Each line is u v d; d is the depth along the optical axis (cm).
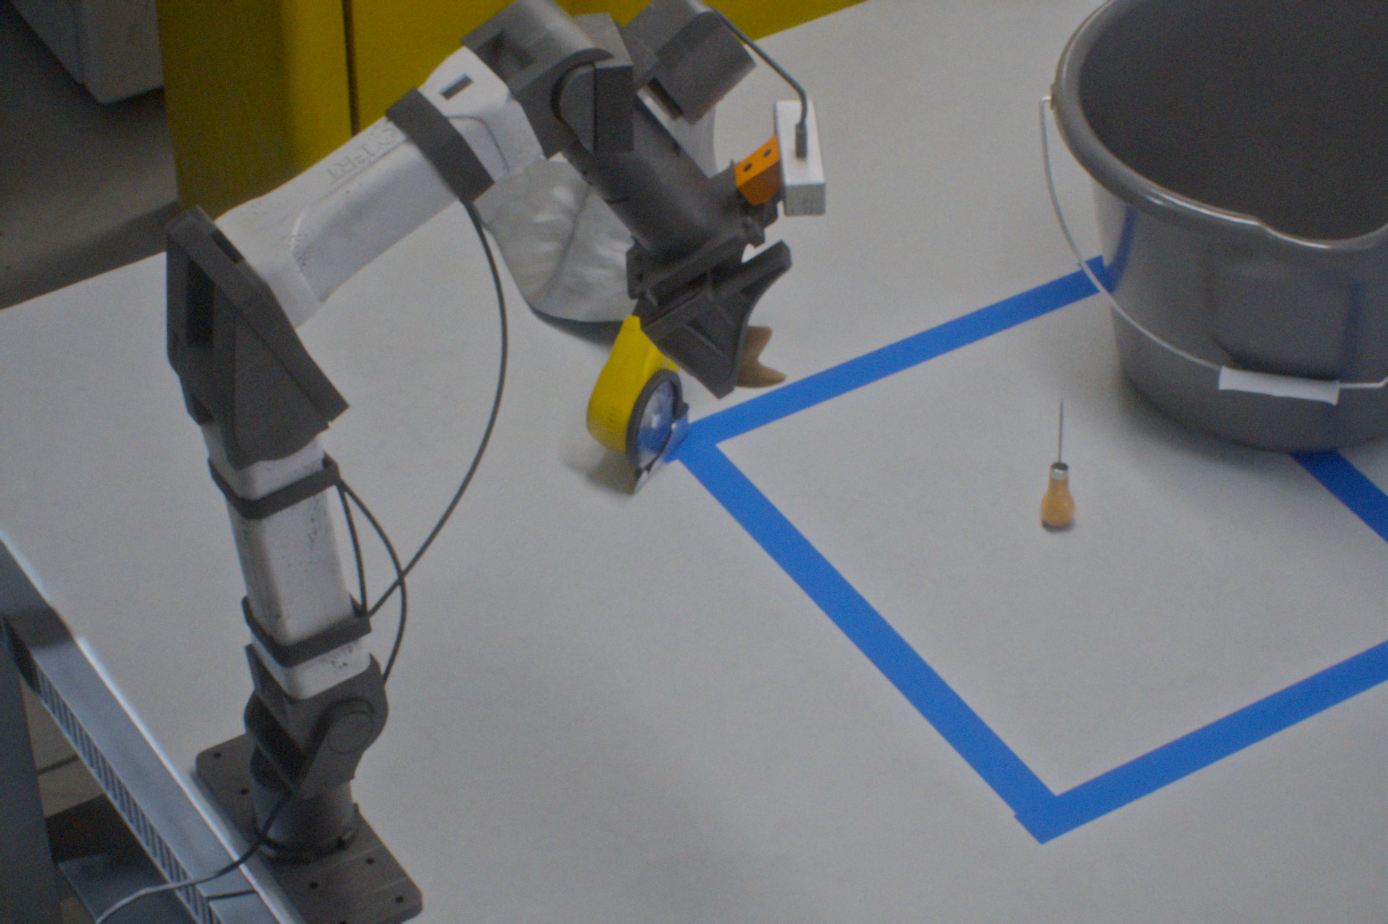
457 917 253.6
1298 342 275.6
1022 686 268.5
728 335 245.7
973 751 263.8
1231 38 293.6
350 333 300.4
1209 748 263.3
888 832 258.3
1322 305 272.7
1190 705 266.6
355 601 247.6
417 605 276.5
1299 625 272.3
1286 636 271.5
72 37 448.6
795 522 282.1
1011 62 325.5
